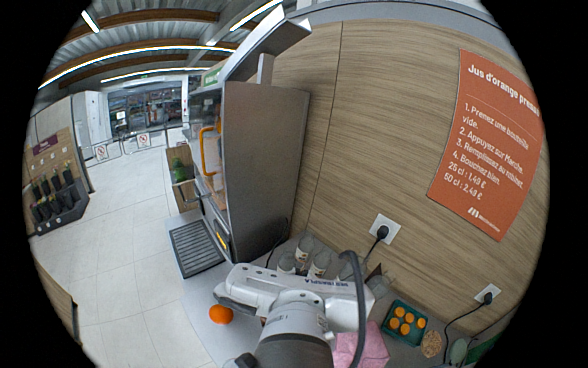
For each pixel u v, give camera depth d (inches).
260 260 20.91
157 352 15.77
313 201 24.41
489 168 5.83
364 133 15.74
